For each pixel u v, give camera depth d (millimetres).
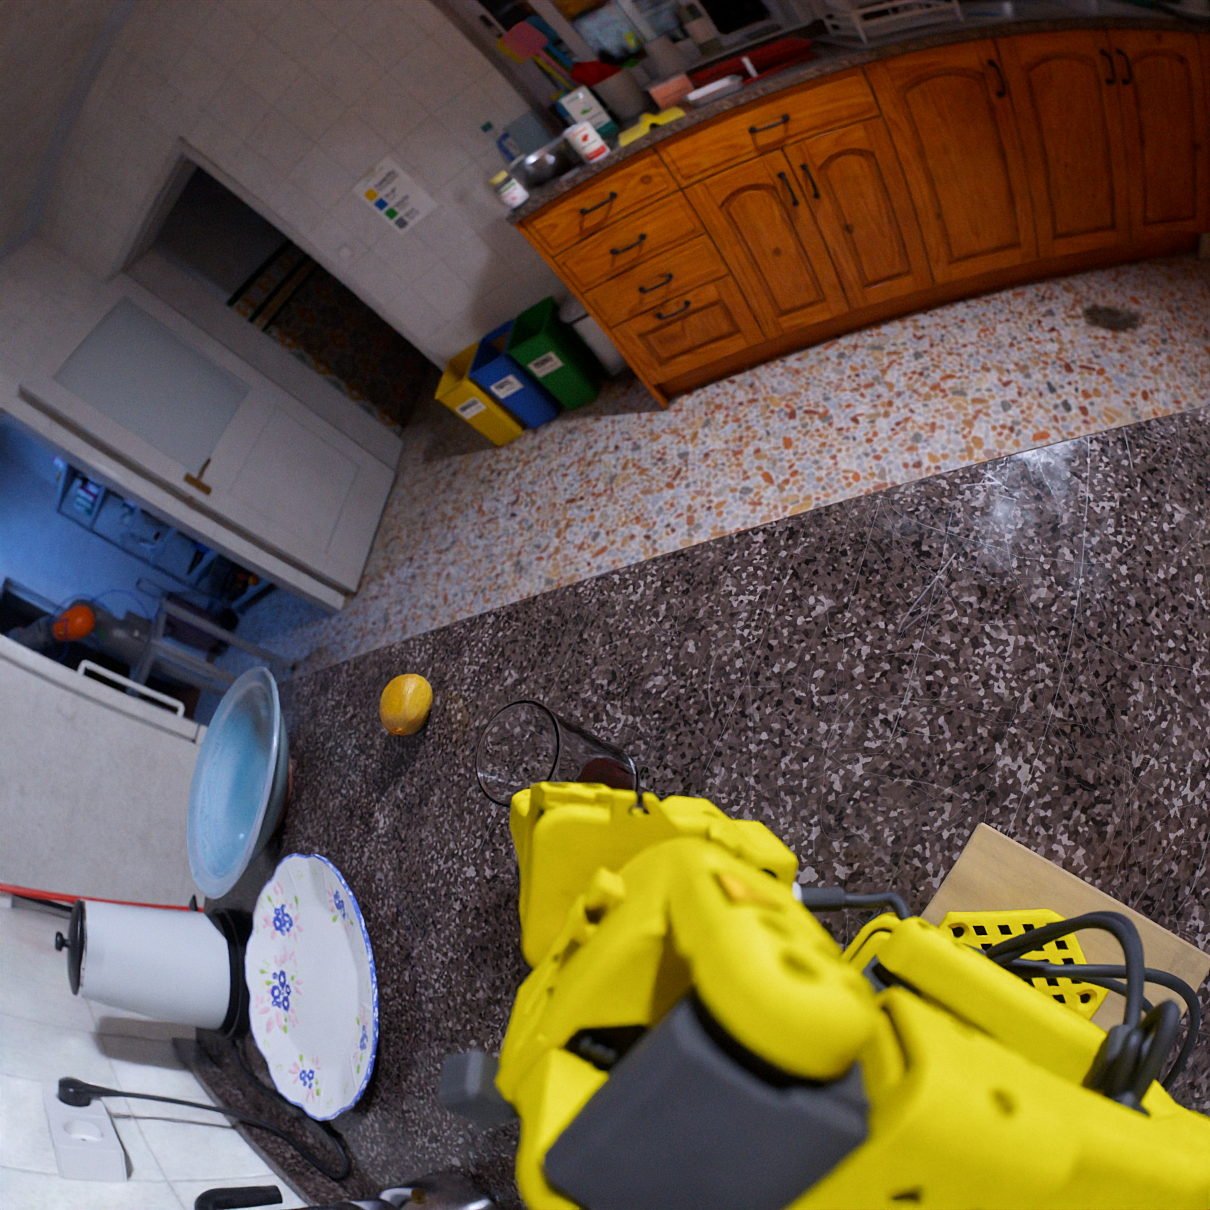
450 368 2277
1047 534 233
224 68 901
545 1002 91
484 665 449
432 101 1221
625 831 120
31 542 2661
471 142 1386
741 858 119
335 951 403
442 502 2526
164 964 395
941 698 242
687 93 1002
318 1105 318
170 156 1146
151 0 503
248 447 2214
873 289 1320
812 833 254
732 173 1070
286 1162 297
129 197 1245
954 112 751
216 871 505
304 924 444
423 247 1780
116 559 3334
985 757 217
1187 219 654
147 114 943
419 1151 275
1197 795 139
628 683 360
